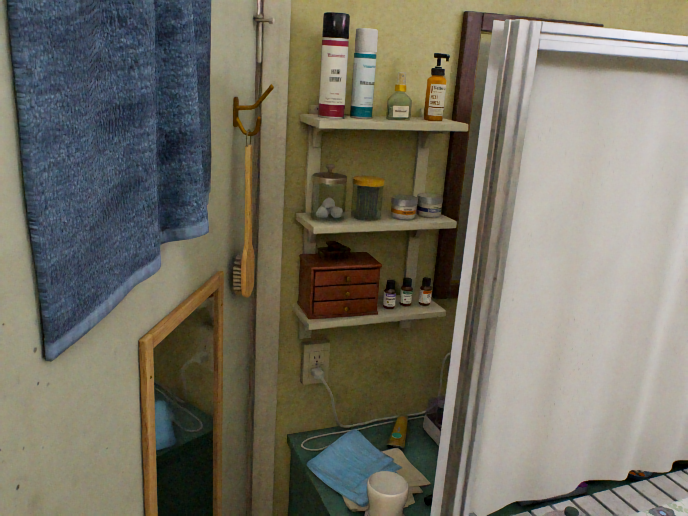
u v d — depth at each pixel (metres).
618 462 1.474
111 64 0.802
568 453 1.393
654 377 1.455
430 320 1.790
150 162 0.876
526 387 1.294
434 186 1.665
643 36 1.056
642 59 1.147
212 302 1.279
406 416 1.785
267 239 1.528
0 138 0.635
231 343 1.454
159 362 1.058
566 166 1.161
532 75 0.995
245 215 1.354
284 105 1.442
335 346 1.703
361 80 1.412
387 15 1.482
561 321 1.273
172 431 1.147
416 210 1.639
